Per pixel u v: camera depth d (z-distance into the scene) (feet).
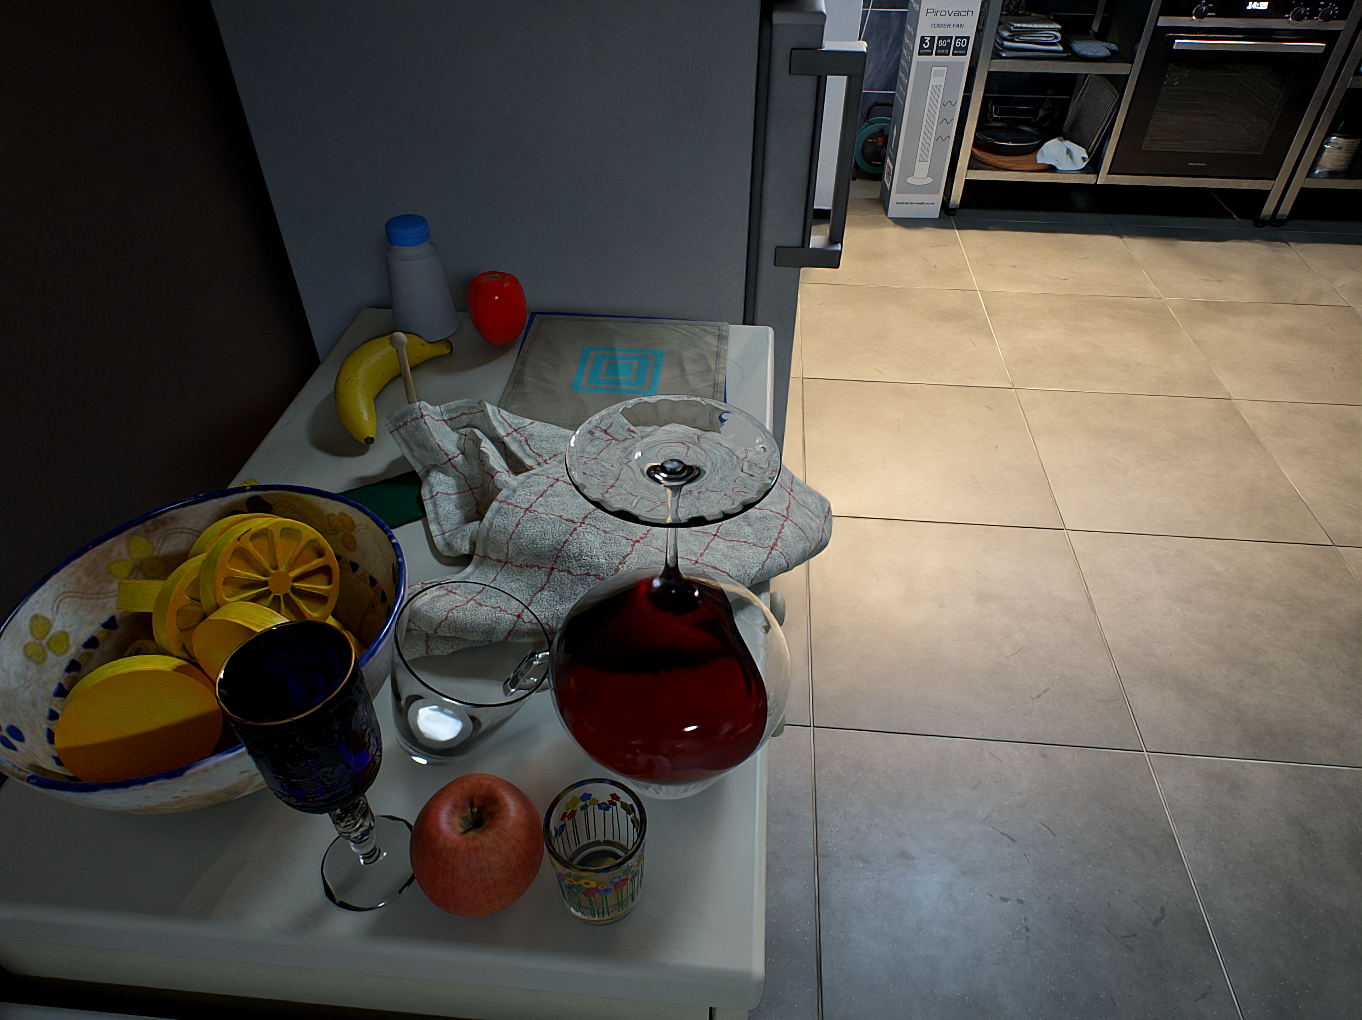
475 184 3.447
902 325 9.088
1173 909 4.508
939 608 6.087
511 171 3.401
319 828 1.527
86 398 2.814
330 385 2.591
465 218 3.542
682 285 3.649
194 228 3.306
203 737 1.453
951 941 4.383
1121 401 8.038
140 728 1.399
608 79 3.153
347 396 2.354
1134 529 6.713
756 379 2.624
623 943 1.382
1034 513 6.850
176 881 1.455
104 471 2.913
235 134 3.530
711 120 3.214
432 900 1.350
